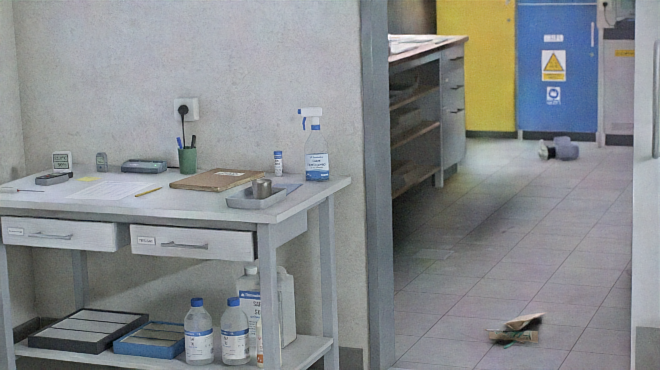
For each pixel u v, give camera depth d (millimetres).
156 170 4768
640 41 4072
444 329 5252
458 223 7073
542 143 8785
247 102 4724
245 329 4393
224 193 4387
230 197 4181
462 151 8402
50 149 5096
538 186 7971
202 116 4807
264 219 4040
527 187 7952
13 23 5045
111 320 4826
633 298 4245
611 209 7283
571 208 7342
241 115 4744
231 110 4756
